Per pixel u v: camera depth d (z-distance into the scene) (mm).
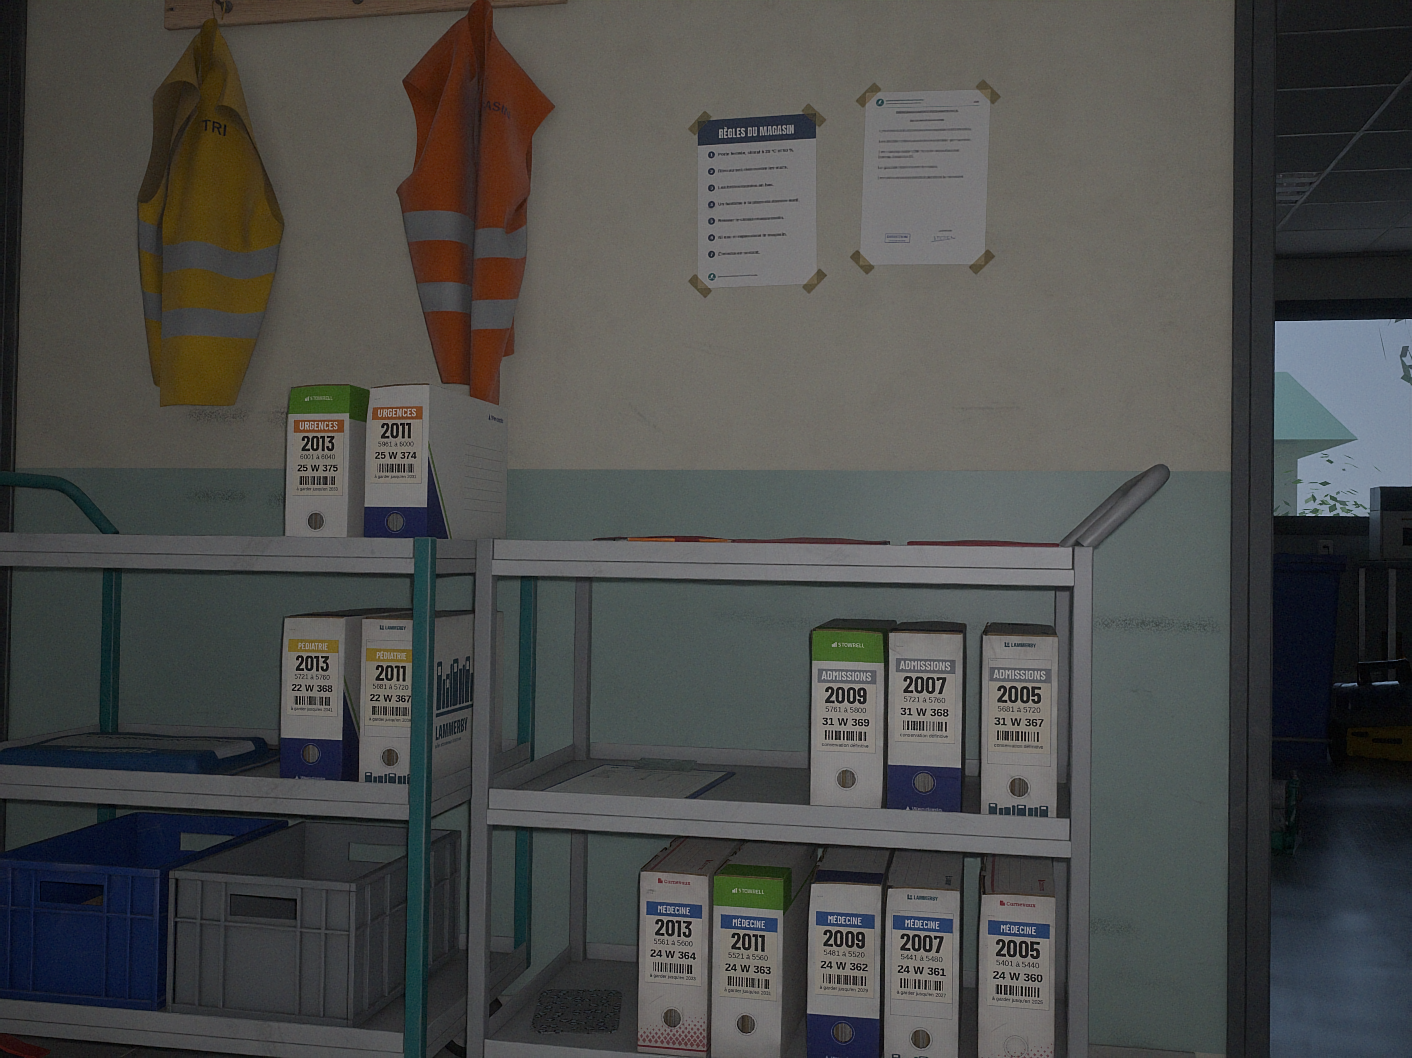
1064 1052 1965
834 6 2392
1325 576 6047
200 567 1995
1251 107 2240
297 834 2396
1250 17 2243
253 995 2022
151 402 2639
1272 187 2230
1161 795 2252
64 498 2670
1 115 2706
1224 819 2232
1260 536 2221
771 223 2405
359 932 2015
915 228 2354
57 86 2696
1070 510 2292
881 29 2375
